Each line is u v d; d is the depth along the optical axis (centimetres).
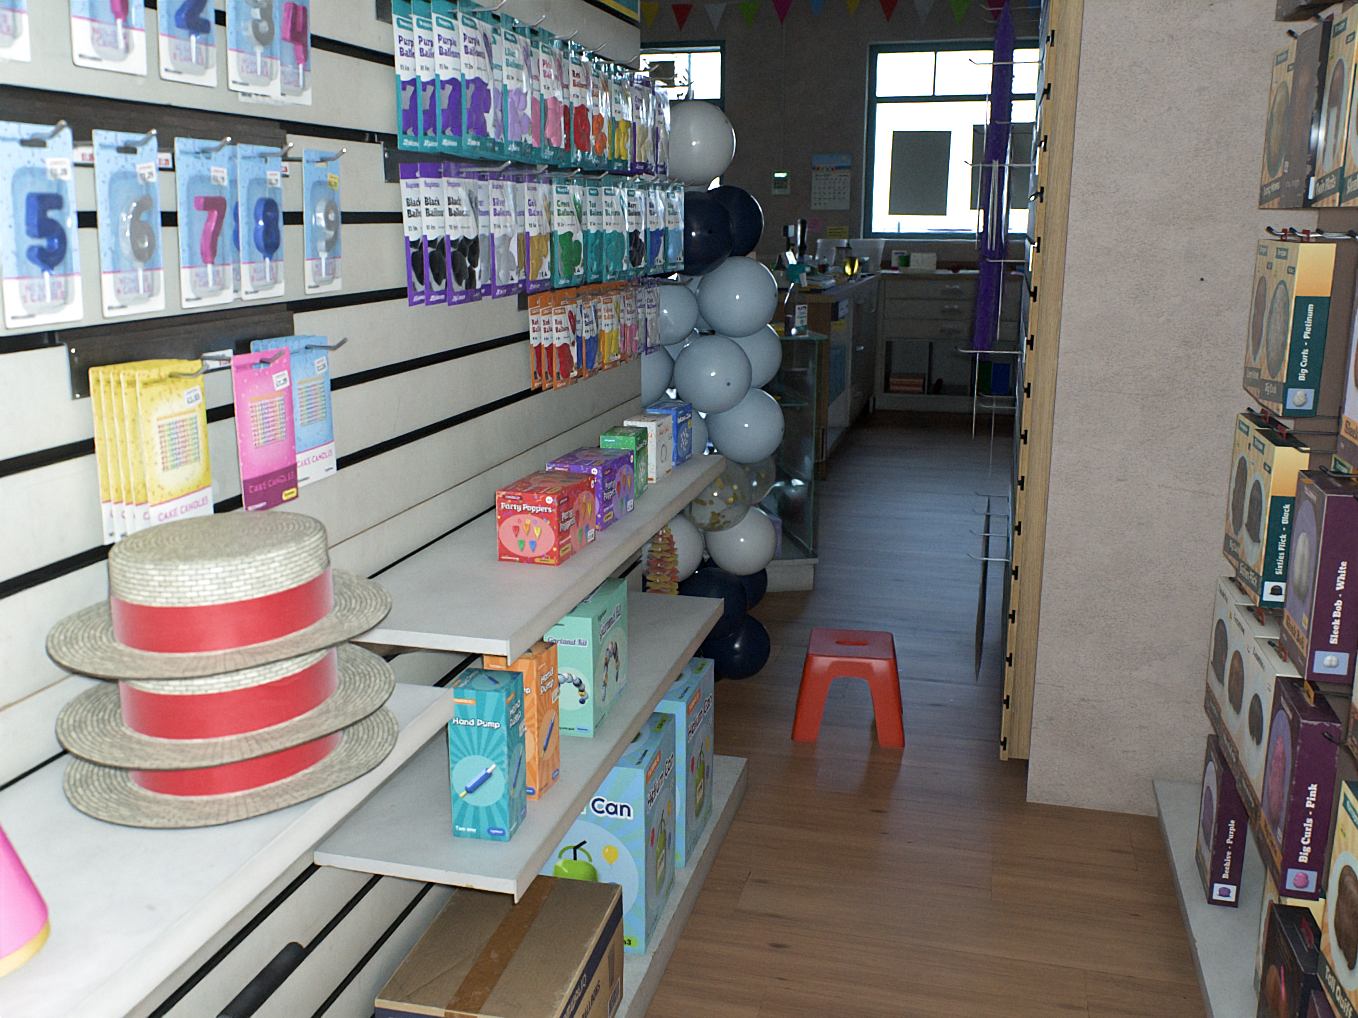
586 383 247.6
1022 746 281.0
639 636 233.1
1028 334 259.6
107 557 115.6
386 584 162.3
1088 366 259.1
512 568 169.7
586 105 201.9
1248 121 241.6
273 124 138.6
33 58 103.4
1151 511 262.2
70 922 85.0
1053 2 244.8
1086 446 262.7
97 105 111.8
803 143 881.1
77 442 110.9
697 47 888.6
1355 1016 137.9
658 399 329.1
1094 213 252.4
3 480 103.0
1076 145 250.5
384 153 161.8
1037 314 258.3
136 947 82.1
